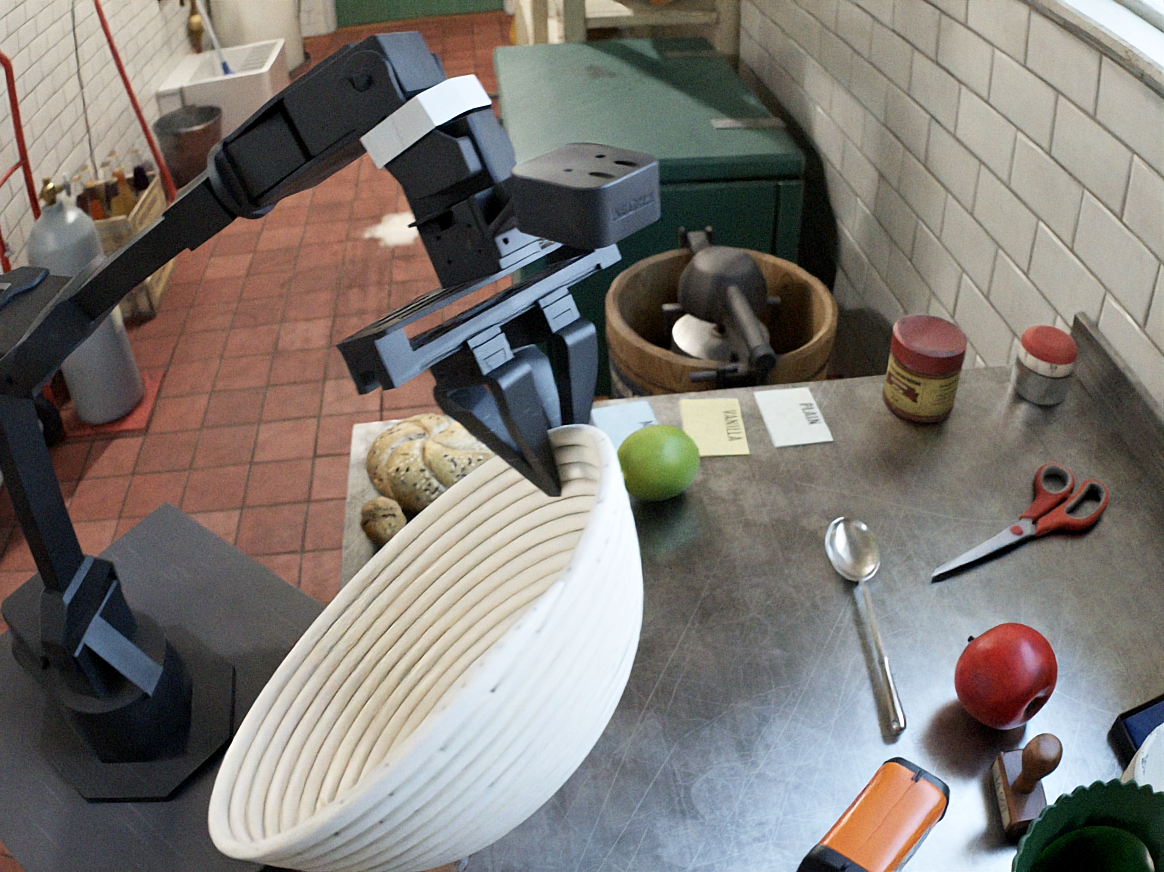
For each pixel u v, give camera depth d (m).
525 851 0.574
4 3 2.114
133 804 0.760
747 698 0.660
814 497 0.814
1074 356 0.871
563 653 0.337
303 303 2.851
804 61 1.714
